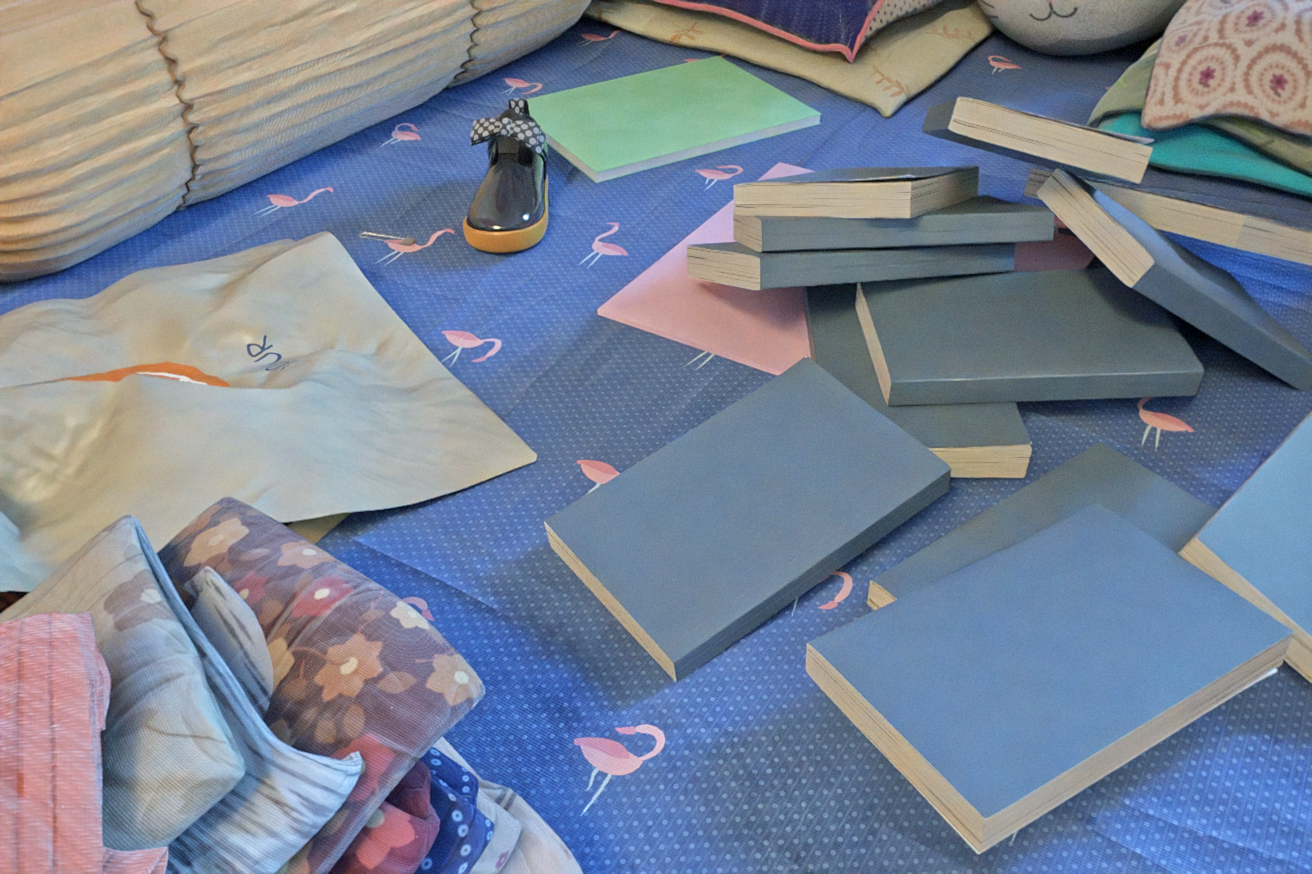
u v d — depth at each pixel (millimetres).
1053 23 1051
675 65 1124
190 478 565
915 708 454
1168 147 913
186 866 308
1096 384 632
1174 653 471
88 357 693
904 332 662
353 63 898
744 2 1110
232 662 390
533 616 552
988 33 1160
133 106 761
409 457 625
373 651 368
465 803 373
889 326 667
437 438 642
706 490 575
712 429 604
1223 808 464
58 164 729
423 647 370
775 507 562
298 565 418
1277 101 855
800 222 659
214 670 373
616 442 657
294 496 570
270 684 378
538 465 641
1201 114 878
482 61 1054
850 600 558
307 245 748
